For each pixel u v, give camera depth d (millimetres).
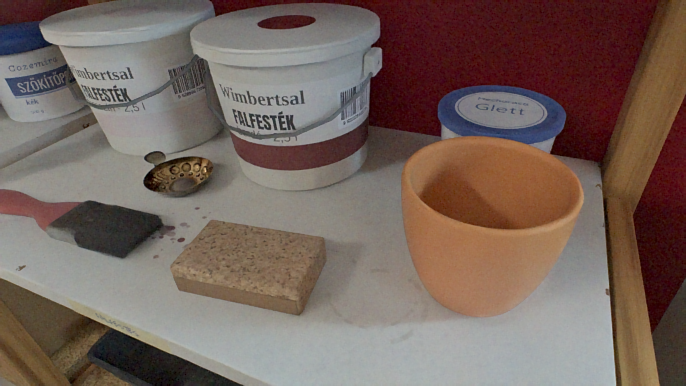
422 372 274
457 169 341
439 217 250
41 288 356
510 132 353
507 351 284
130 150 523
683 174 470
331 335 300
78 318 761
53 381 642
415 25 501
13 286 649
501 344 289
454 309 306
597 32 429
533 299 319
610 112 466
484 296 275
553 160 298
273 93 378
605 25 423
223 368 289
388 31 518
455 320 307
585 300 317
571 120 488
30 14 775
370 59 402
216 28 412
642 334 314
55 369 641
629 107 401
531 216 327
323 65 372
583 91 465
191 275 322
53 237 394
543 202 313
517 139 346
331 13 447
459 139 329
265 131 405
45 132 600
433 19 488
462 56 498
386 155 508
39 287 357
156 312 324
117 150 536
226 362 286
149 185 450
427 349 288
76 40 427
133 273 360
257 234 351
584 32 434
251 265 321
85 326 779
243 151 442
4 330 562
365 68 409
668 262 535
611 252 387
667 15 350
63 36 428
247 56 350
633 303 338
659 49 365
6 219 431
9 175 504
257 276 312
